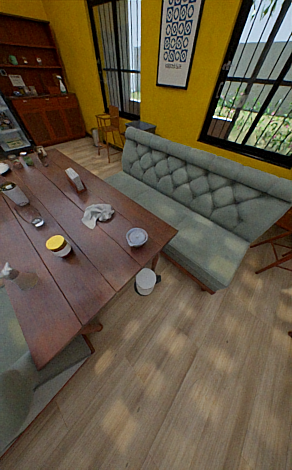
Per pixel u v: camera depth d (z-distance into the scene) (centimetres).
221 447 74.0
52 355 42.3
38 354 42.4
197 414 80.8
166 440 74.8
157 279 105.2
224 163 103.8
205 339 103.4
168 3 134.6
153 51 166.8
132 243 64.1
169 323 109.1
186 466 70.1
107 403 82.3
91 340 100.8
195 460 71.3
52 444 72.9
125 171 180.4
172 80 168.7
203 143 187.1
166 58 160.4
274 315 115.1
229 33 121.0
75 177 88.0
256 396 86.0
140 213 84.4
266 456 72.7
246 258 149.3
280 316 114.7
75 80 289.5
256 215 101.6
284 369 94.3
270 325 110.4
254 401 84.7
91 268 60.7
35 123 286.2
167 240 71.9
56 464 69.3
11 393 30.6
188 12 129.1
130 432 76.1
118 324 107.6
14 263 61.1
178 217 128.8
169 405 82.6
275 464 71.3
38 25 244.6
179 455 72.1
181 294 123.4
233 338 104.3
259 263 145.9
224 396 85.6
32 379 37.3
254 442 75.3
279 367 94.8
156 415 80.1
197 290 126.0
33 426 76.3
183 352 98.2
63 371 52.0
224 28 121.4
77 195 93.8
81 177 108.8
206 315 113.4
